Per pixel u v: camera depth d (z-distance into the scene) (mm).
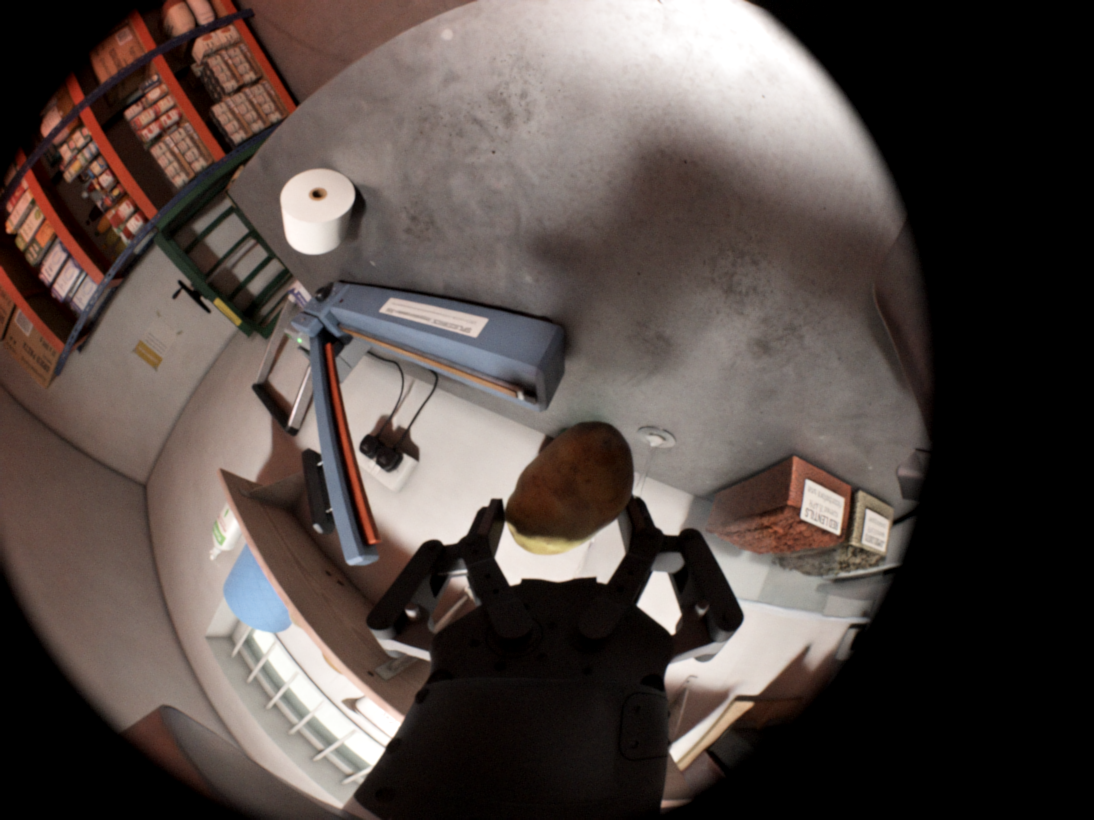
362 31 472
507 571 442
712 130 56
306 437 794
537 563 433
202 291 1016
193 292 999
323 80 752
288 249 477
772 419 148
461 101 121
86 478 590
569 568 408
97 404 772
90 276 443
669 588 308
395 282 375
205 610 524
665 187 103
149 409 1117
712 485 299
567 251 188
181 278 1110
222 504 766
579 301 223
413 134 160
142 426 1082
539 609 75
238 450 886
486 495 541
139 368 1016
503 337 261
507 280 255
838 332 55
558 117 105
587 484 105
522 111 112
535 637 62
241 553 420
